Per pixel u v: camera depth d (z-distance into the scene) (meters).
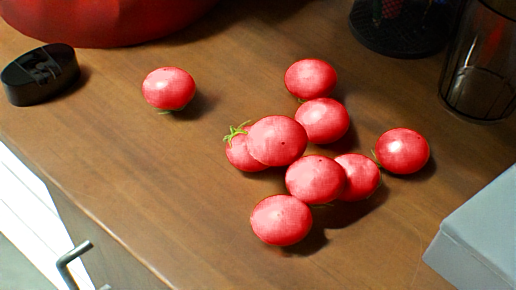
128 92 0.539
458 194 0.495
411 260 0.463
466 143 0.522
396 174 0.503
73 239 0.617
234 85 0.546
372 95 0.546
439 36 0.583
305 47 0.573
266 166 0.484
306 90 0.515
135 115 0.526
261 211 0.443
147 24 0.552
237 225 0.474
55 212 0.784
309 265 0.459
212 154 0.508
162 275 0.450
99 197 0.483
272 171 0.501
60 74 0.519
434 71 0.563
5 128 0.514
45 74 0.512
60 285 1.264
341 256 0.463
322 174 0.440
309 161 0.446
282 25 0.587
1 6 0.558
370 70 0.561
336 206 0.486
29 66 0.516
